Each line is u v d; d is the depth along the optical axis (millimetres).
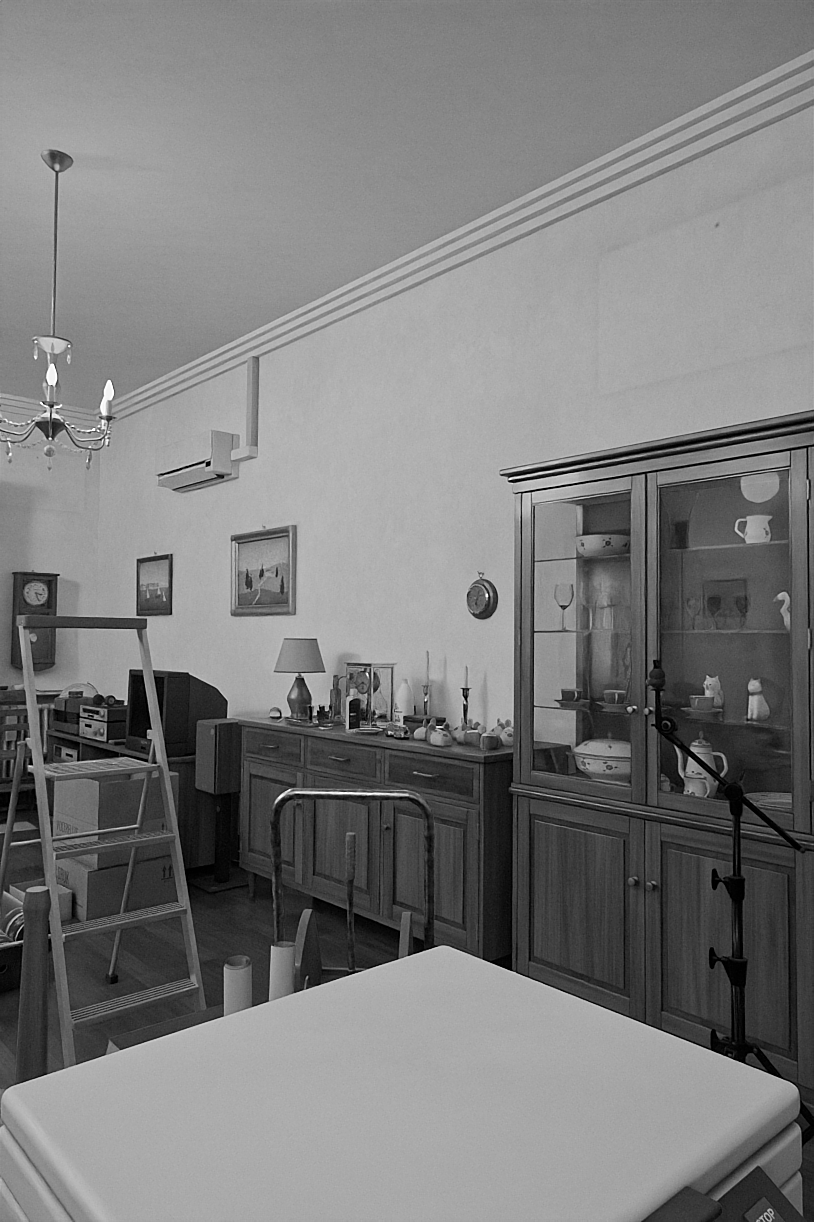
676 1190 492
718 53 2717
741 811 2007
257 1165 502
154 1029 2336
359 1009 713
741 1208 524
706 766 2030
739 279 2955
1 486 6652
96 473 7157
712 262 3033
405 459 4242
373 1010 712
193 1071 610
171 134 3179
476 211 3720
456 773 3179
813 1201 2012
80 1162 504
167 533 6189
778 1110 578
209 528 5722
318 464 4801
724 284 2996
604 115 3037
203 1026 680
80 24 2619
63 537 6962
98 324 5114
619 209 3338
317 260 4216
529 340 3661
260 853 4184
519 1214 462
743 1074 614
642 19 2572
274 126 3121
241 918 3976
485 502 3821
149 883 4073
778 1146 577
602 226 3396
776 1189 546
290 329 4953
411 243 4025
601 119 3061
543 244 3621
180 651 5973
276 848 1727
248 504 5355
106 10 2559
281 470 5085
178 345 5463
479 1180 490
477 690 3817
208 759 4459
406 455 4237
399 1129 540
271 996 1211
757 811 1965
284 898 4287
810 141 2789
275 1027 679
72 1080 596
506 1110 563
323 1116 554
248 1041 655
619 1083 599
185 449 5579
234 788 4477
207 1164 503
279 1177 491
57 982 2465
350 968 1733
